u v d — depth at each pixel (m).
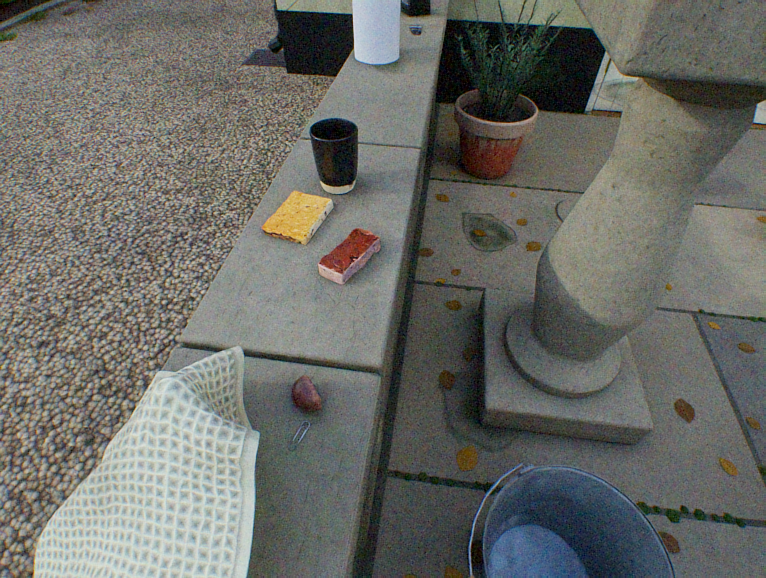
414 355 1.149
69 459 0.842
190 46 2.532
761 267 1.410
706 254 1.451
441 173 1.774
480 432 1.001
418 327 1.215
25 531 0.748
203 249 1.284
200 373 0.322
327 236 0.634
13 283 1.173
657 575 0.624
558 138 2.004
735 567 0.811
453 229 1.522
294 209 0.657
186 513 0.289
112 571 0.292
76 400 0.932
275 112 1.930
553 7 1.874
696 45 0.398
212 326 0.514
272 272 0.580
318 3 1.991
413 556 0.823
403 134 0.857
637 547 0.668
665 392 1.080
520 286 1.333
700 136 0.548
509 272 1.375
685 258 1.435
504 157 1.654
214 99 2.019
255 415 0.438
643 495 0.906
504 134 1.537
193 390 0.298
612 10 0.463
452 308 1.264
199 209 1.421
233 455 0.284
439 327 1.216
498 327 1.096
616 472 0.940
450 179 1.745
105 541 0.307
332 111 0.925
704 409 1.048
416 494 0.903
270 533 0.363
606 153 1.915
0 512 0.768
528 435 0.997
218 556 0.285
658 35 0.397
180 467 0.288
